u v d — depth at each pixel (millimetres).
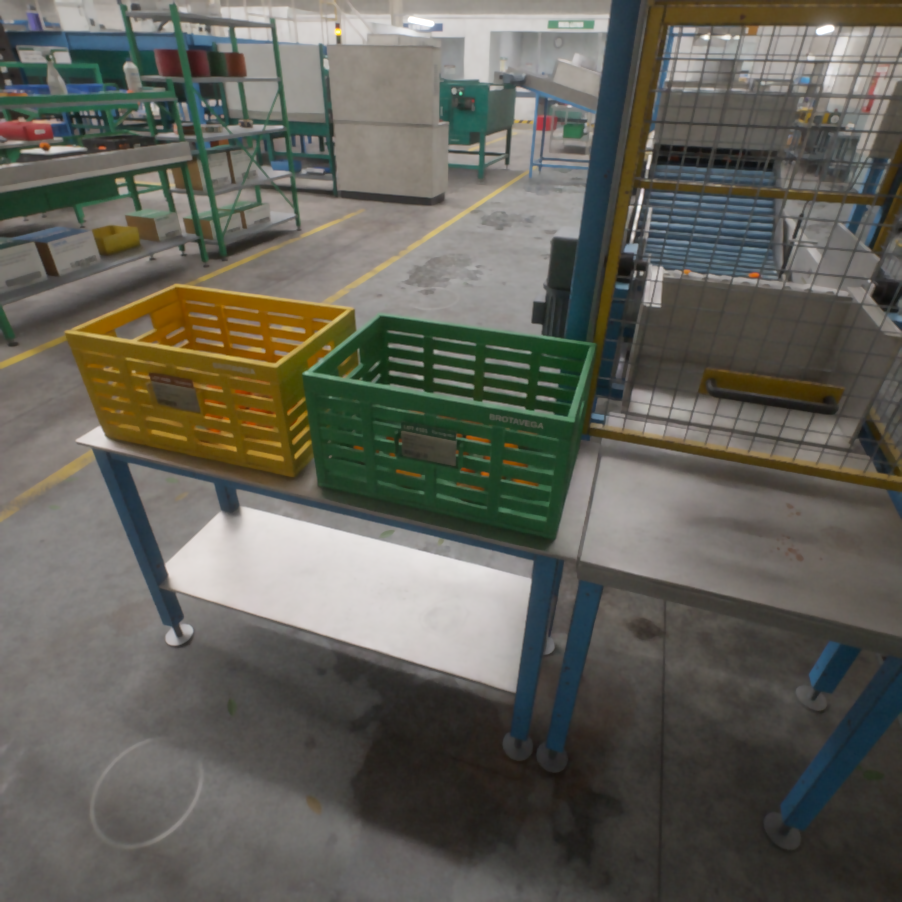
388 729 1503
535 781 1401
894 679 964
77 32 8355
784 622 950
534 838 1297
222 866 1238
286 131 5510
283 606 1520
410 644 1429
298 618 1488
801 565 1020
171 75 4391
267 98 7168
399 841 1286
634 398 1532
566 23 15639
